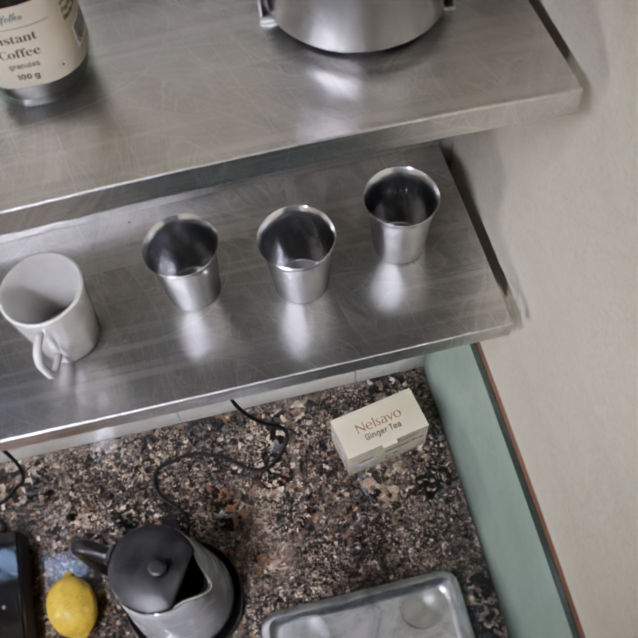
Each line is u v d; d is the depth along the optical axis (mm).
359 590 1151
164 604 963
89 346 748
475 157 811
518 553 985
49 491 1275
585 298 615
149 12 549
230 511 1244
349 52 507
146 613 961
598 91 511
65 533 1238
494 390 943
